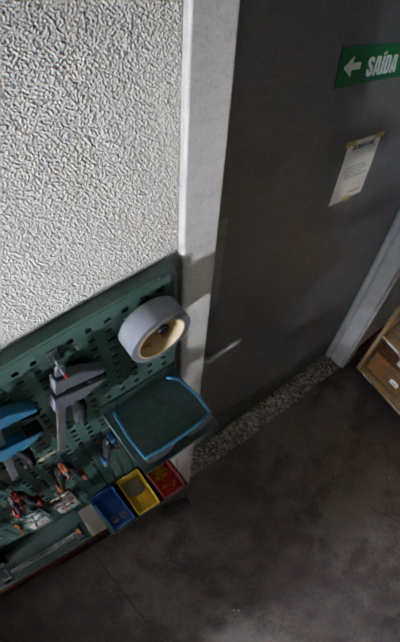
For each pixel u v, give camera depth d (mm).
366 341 2312
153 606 1696
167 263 641
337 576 1768
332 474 2039
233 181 789
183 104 436
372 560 1800
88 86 359
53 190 430
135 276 627
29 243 462
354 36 646
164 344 707
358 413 2210
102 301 604
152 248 610
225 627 1648
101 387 764
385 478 2021
